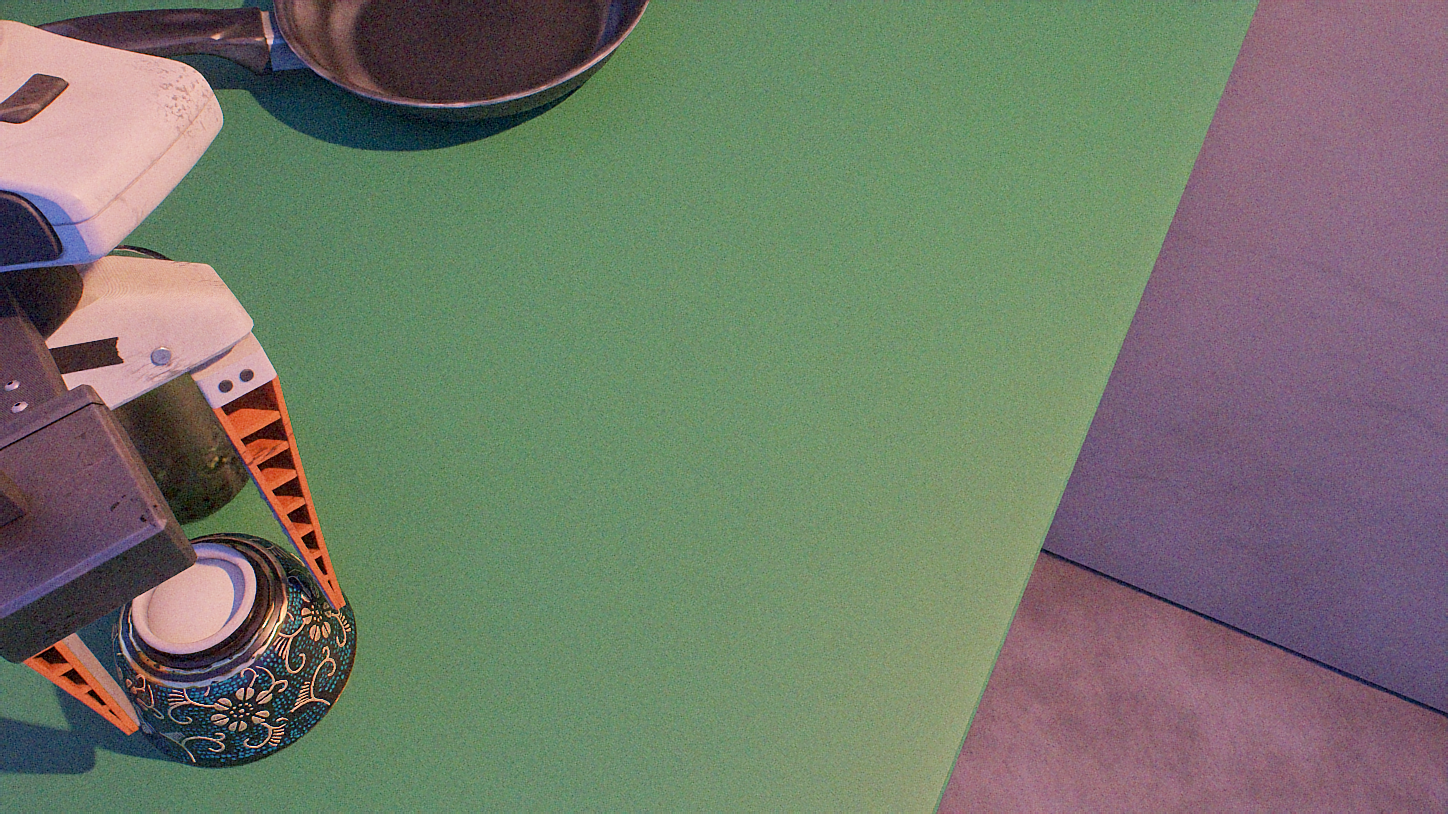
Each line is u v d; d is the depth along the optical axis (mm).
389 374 576
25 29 333
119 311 368
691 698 490
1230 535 1313
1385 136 883
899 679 495
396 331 590
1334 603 1323
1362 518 1201
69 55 325
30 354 295
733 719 486
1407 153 885
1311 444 1154
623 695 491
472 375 576
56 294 355
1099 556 1455
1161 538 1373
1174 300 1093
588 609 511
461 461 550
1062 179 646
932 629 507
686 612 511
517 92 624
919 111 673
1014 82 686
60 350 363
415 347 585
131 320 371
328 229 625
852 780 473
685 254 617
